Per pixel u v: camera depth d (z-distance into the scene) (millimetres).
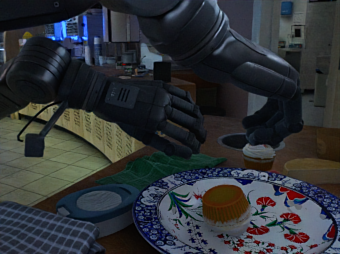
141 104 458
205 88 3044
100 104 463
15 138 4194
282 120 353
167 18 257
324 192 513
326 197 499
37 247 355
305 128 1033
